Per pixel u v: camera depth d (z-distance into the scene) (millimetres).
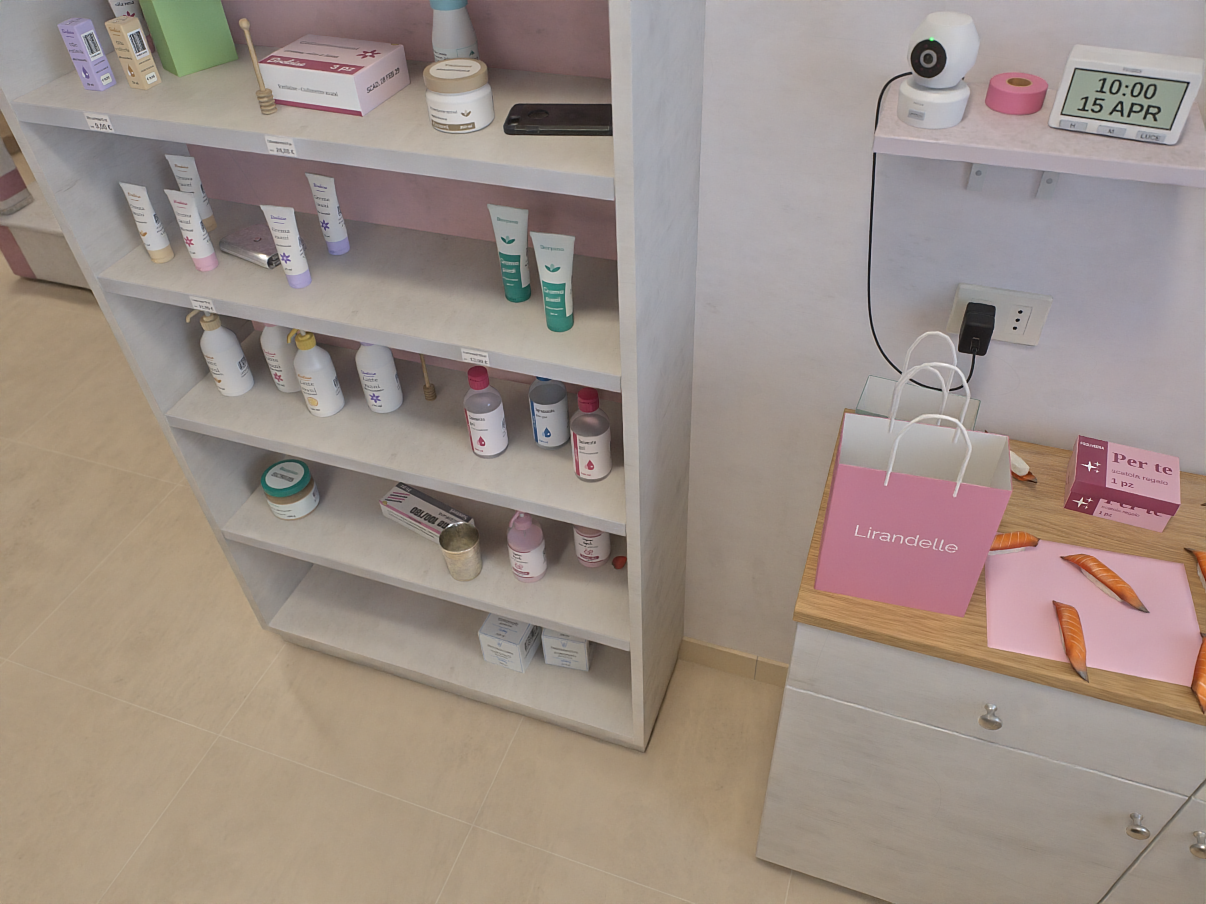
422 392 1581
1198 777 1063
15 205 3128
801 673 1199
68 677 2028
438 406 1550
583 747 1850
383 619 1984
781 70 1096
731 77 1122
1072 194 1074
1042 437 1310
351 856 1705
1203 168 856
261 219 1488
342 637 1953
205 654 2058
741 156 1186
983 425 1332
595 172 968
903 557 1047
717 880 1645
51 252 3133
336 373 1632
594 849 1695
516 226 1200
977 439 1015
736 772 1796
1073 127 918
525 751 1848
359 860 1698
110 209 1376
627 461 1236
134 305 1457
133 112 1146
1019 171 1078
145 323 1487
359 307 1282
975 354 1141
